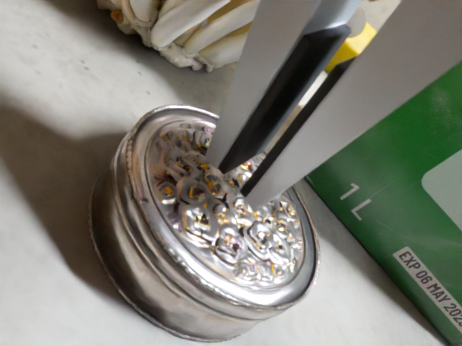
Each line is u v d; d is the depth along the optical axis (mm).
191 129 95
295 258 91
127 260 74
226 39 136
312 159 64
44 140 89
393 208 144
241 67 65
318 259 96
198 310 74
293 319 105
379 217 147
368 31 261
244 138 72
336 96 57
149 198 74
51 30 113
